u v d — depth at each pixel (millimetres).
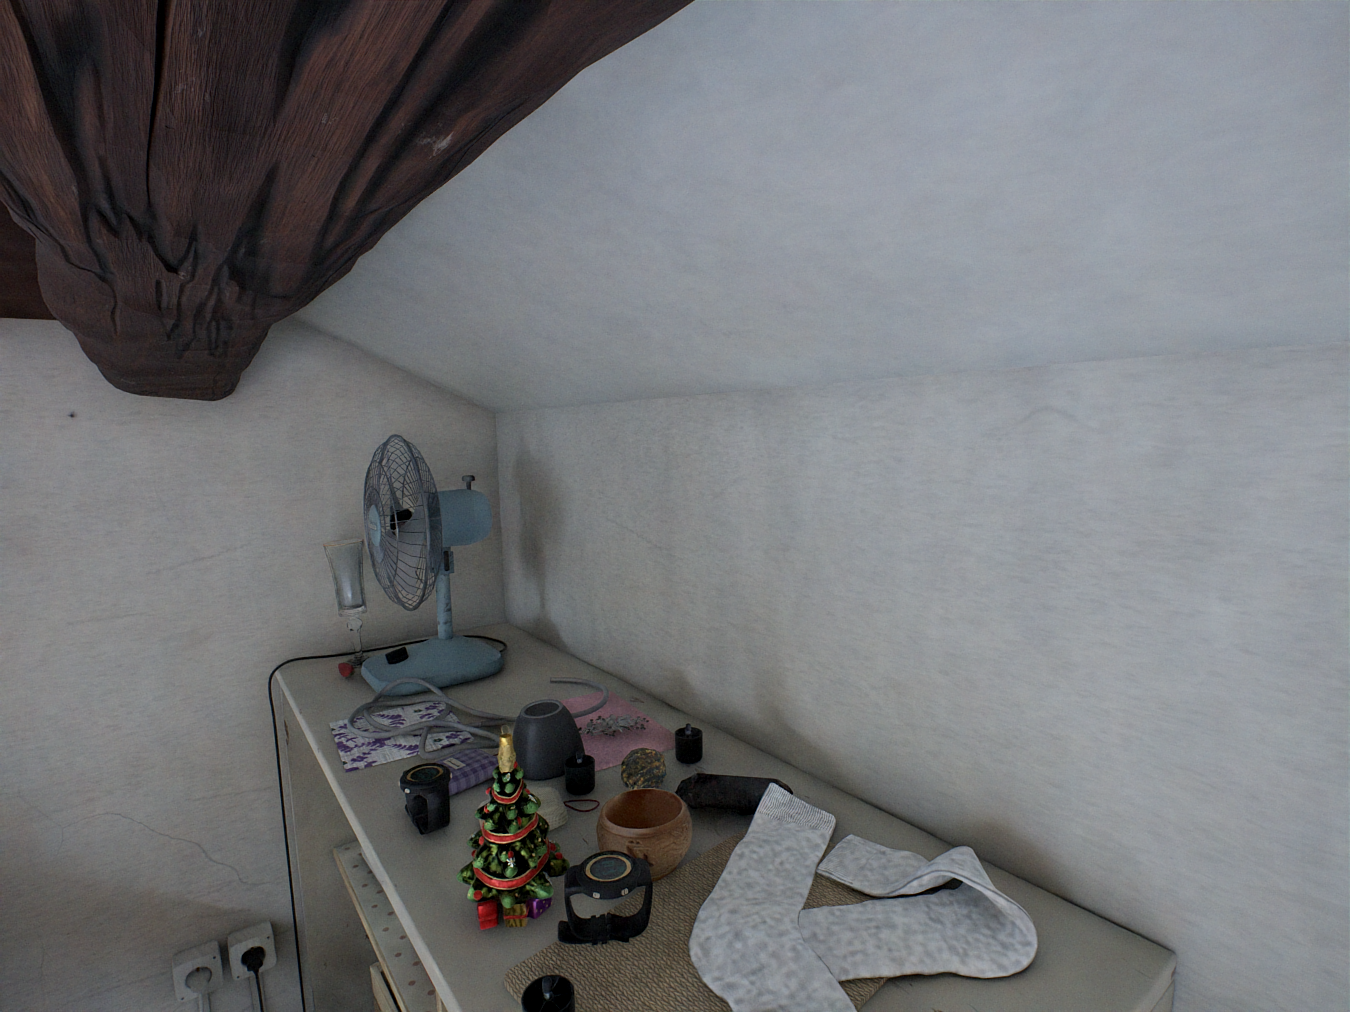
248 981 1237
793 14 323
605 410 1105
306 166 204
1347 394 410
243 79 157
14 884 1029
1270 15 252
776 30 335
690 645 973
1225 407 461
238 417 1179
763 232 507
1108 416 521
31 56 145
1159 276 412
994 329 531
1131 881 531
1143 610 512
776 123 396
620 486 1087
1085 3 273
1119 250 403
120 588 1094
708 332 712
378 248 776
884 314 564
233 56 147
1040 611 575
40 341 1014
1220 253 377
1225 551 468
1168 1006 500
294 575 1248
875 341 613
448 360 1160
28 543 1021
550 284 722
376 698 1026
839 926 532
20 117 170
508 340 951
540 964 509
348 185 219
